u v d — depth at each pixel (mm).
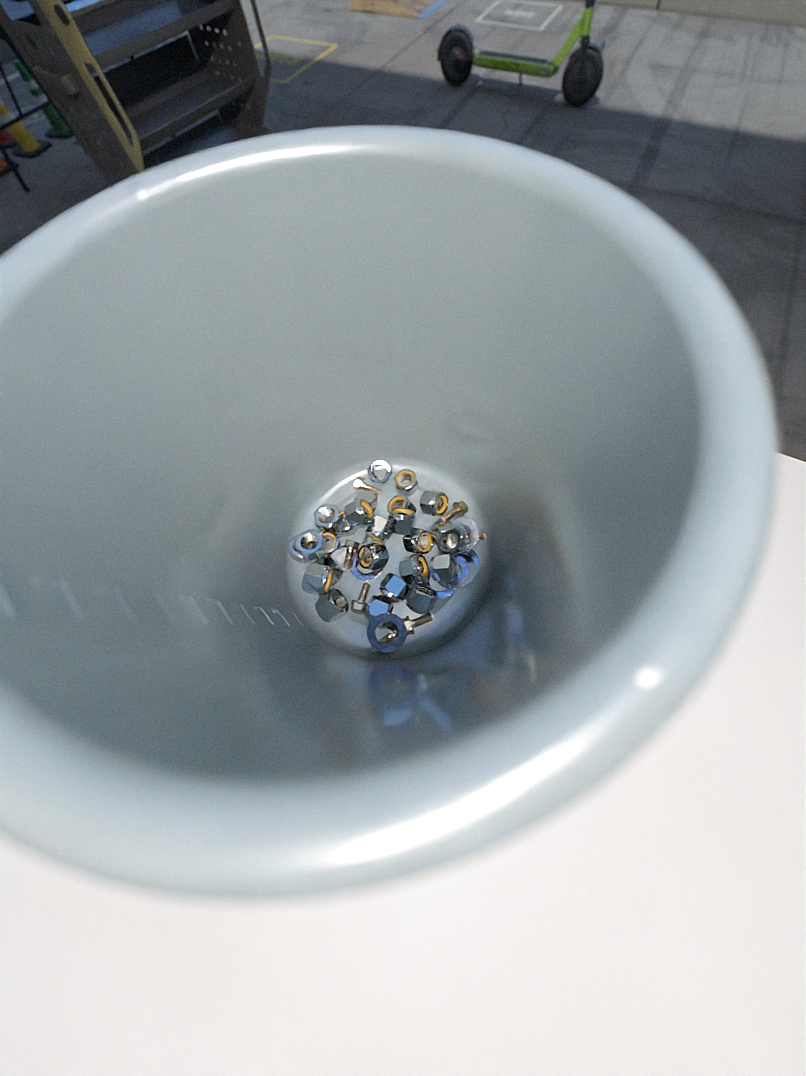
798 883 255
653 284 133
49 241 147
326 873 64
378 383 304
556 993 238
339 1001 240
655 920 250
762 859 261
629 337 148
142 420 196
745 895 254
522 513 273
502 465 296
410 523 330
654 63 2632
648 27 2913
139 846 66
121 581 156
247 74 1472
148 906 263
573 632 103
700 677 76
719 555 84
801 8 2758
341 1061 229
